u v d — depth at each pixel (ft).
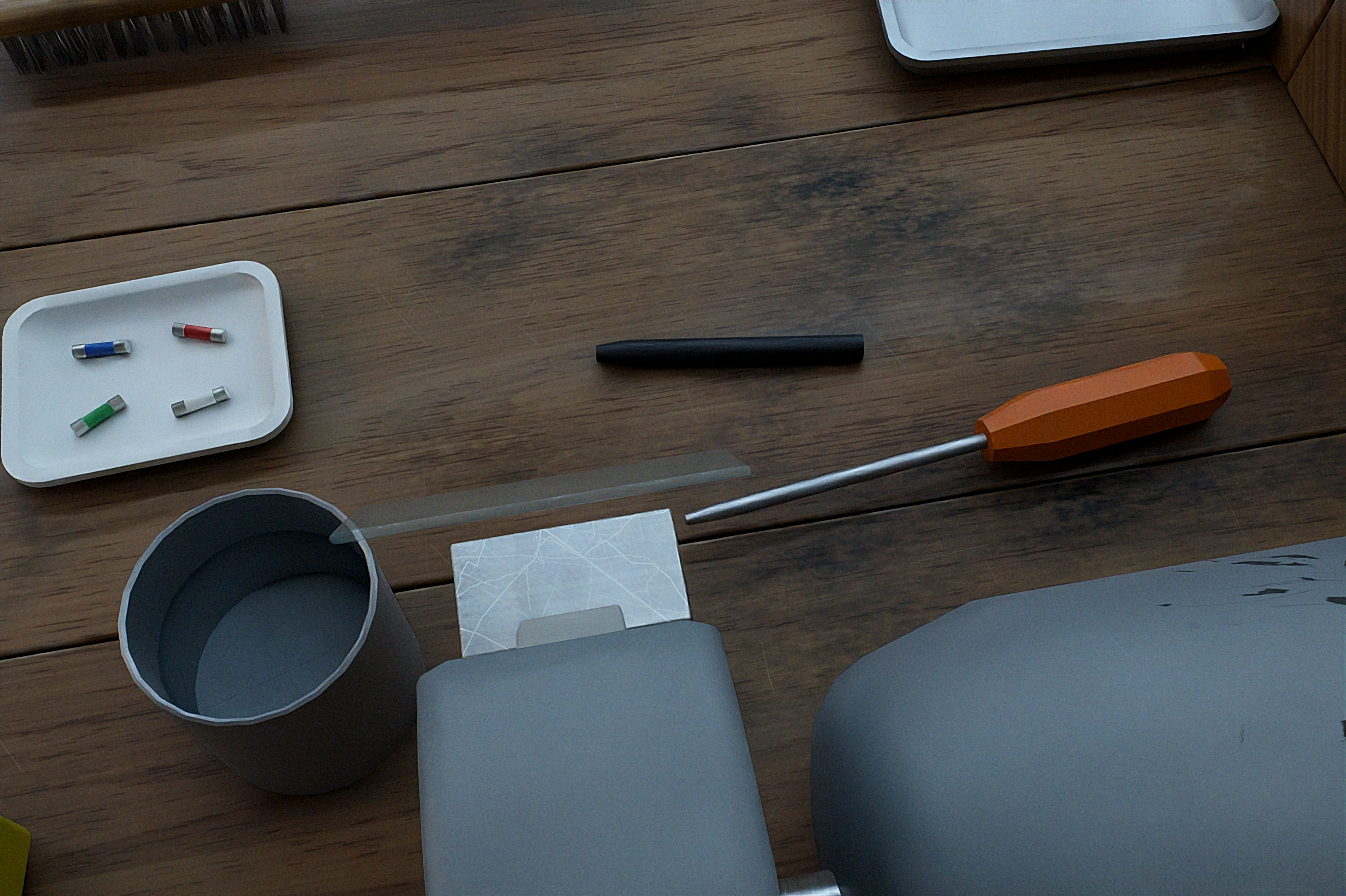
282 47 1.877
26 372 1.581
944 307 1.651
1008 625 0.864
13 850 1.283
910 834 0.778
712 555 1.489
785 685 1.414
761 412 1.579
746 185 1.749
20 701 1.413
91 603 1.467
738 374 1.606
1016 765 0.773
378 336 1.637
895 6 1.876
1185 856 0.732
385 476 1.541
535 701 0.679
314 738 1.224
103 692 1.417
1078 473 1.540
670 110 1.814
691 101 1.822
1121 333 1.630
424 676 0.706
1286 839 0.737
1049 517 1.509
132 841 1.341
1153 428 1.512
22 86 1.843
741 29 1.888
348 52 1.871
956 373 1.604
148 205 1.739
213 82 1.845
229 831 1.345
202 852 1.335
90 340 1.621
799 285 1.669
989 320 1.641
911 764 0.800
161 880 1.322
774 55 1.863
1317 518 1.506
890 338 1.629
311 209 1.736
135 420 1.565
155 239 1.712
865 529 1.503
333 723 1.222
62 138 1.796
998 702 0.806
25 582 1.480
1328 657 0.800
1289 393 1.586
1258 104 1.809
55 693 1.417
